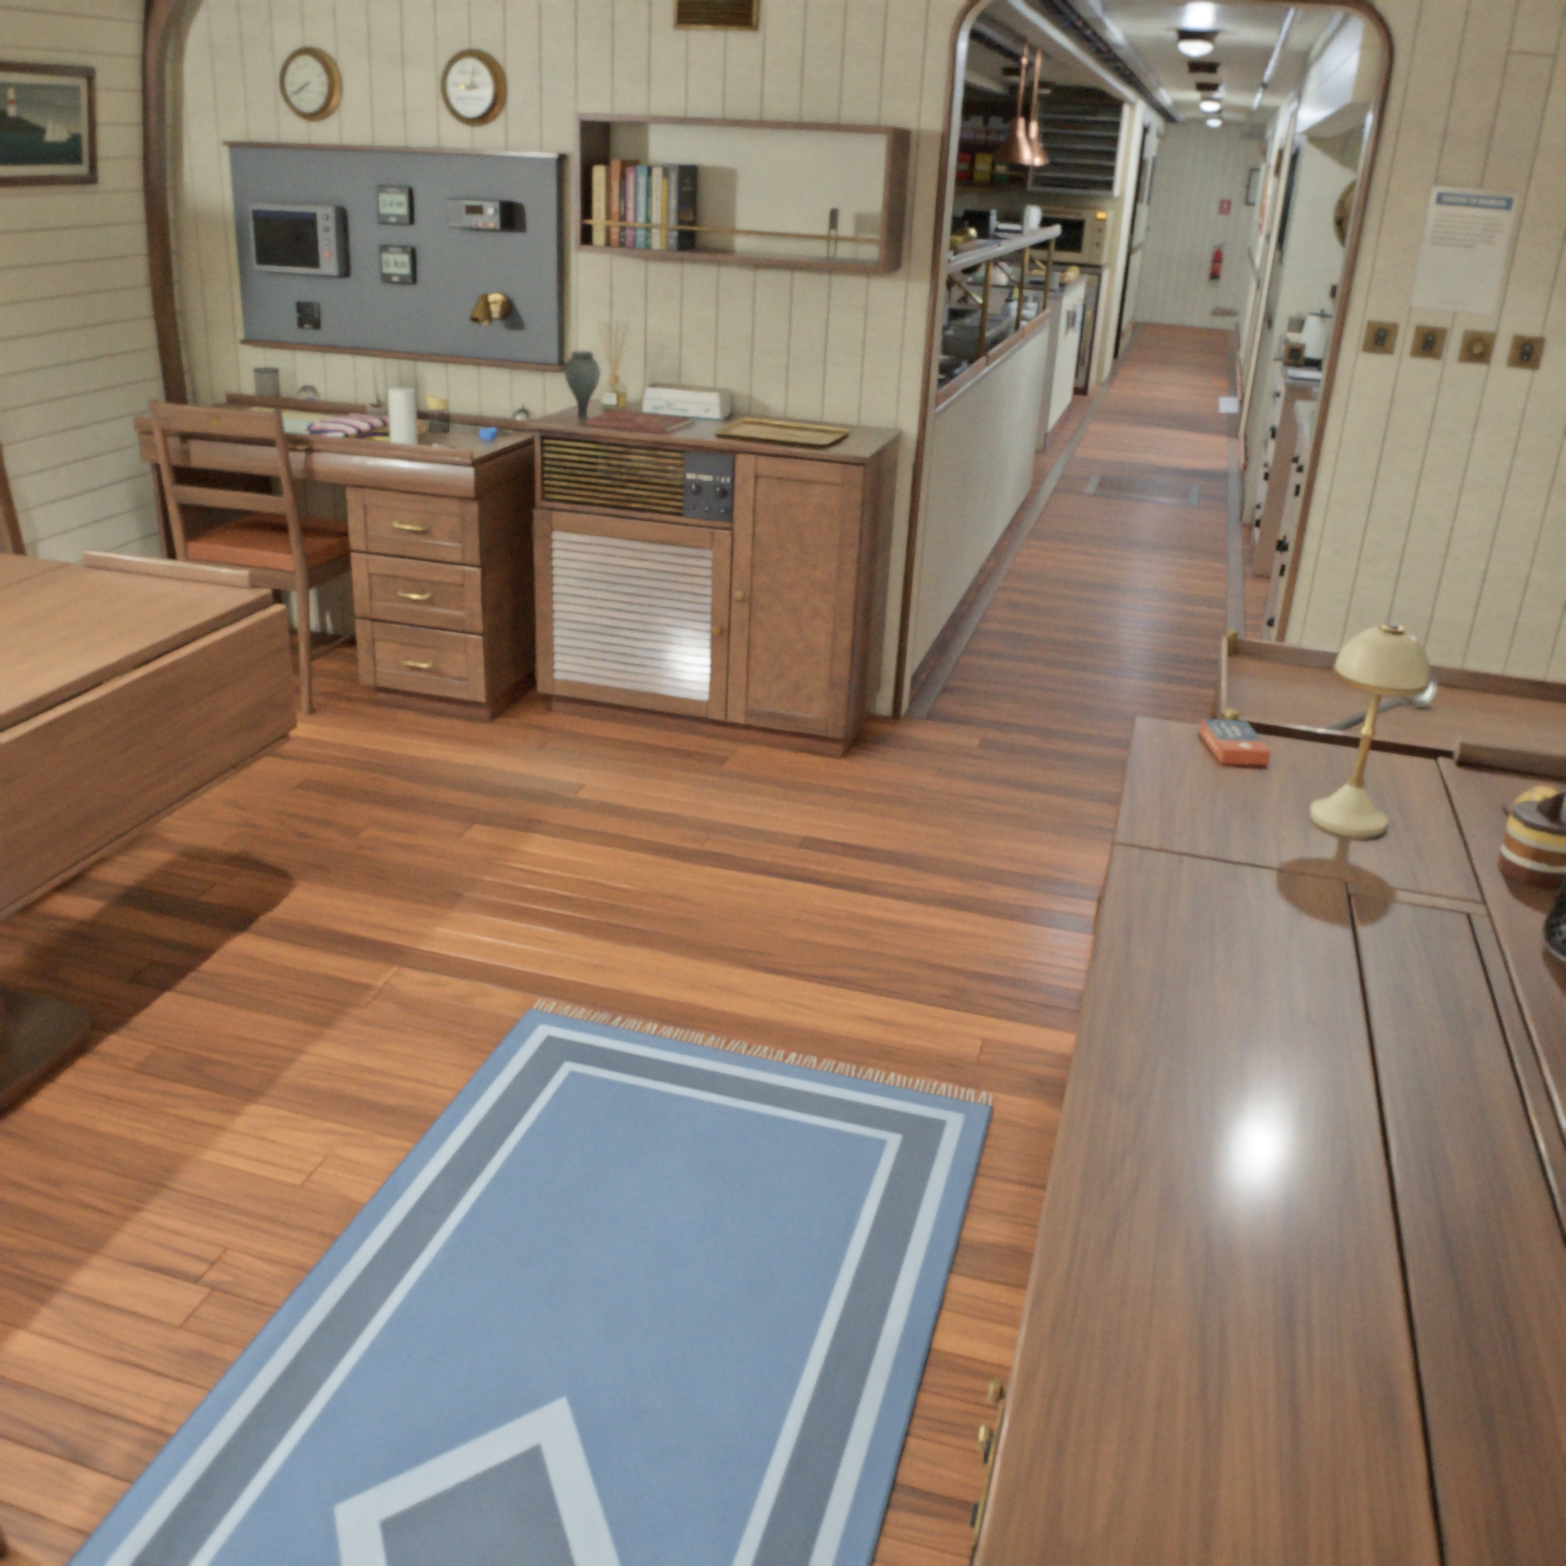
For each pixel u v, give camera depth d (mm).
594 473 3945
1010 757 4187
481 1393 1976
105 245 4202
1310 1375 942
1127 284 12563
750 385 4159
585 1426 1934
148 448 4118
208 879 3290
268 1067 2648
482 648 4084
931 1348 2104
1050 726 4430
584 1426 1934
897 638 4336
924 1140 2540
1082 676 4872
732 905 3302
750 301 4064
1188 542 6683
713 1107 2599
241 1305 2106
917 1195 2405
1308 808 1792
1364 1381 938
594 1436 1919
